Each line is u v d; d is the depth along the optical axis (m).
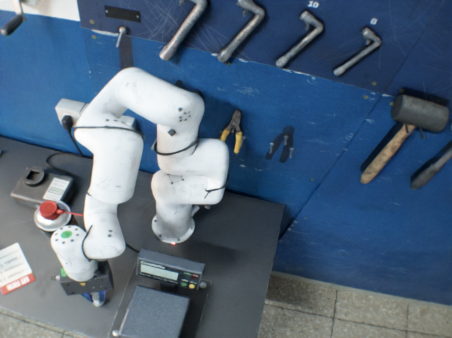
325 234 1.408
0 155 1.261
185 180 0.925
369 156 0.971
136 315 0.904
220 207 1.246
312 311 1.859
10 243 1.092
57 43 0.883
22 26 0.853
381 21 0.642
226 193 1.278
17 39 0.895
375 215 1.216
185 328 1.008
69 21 0.816
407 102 0.738
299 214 1.317
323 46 0.720
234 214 1.237
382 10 0.623
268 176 1.188
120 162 0.692
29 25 0.847
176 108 0.681
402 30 0.646
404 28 0.641
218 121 0.986
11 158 1.259
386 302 1.919
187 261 0.935
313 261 1.660
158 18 0.745
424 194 1.058
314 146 0.988
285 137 0.977
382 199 1.128
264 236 1.204
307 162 1.053
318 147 0.988
